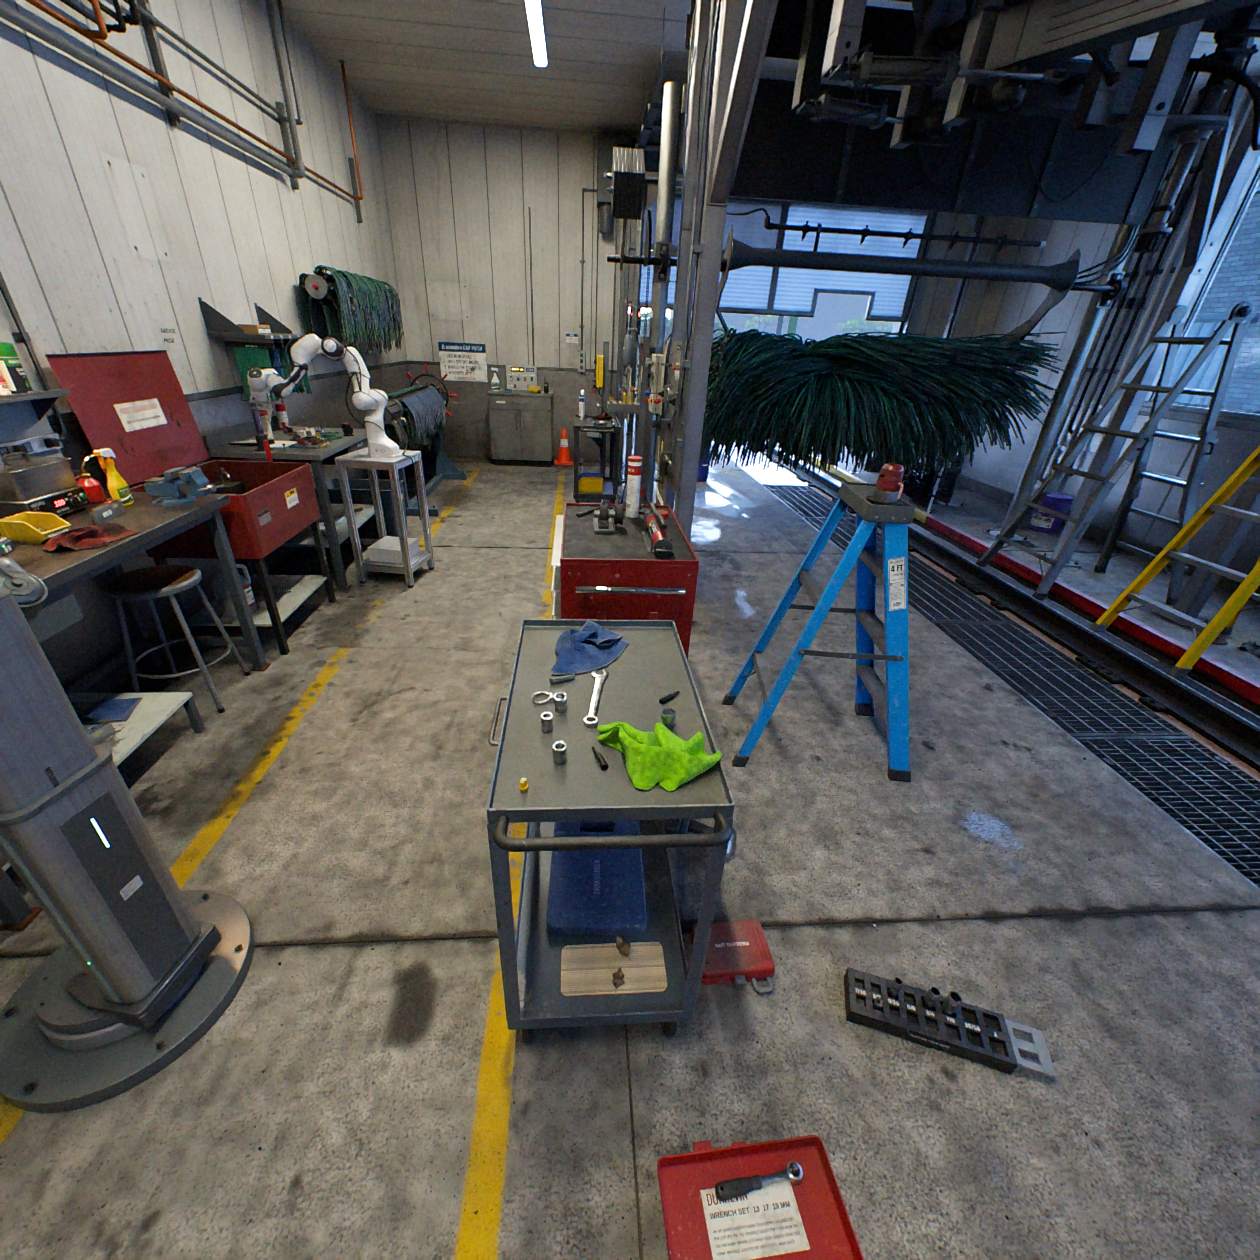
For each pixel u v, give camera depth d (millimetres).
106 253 2592
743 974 1551
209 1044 1384
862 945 1690
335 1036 1412
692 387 2948
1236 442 4485
